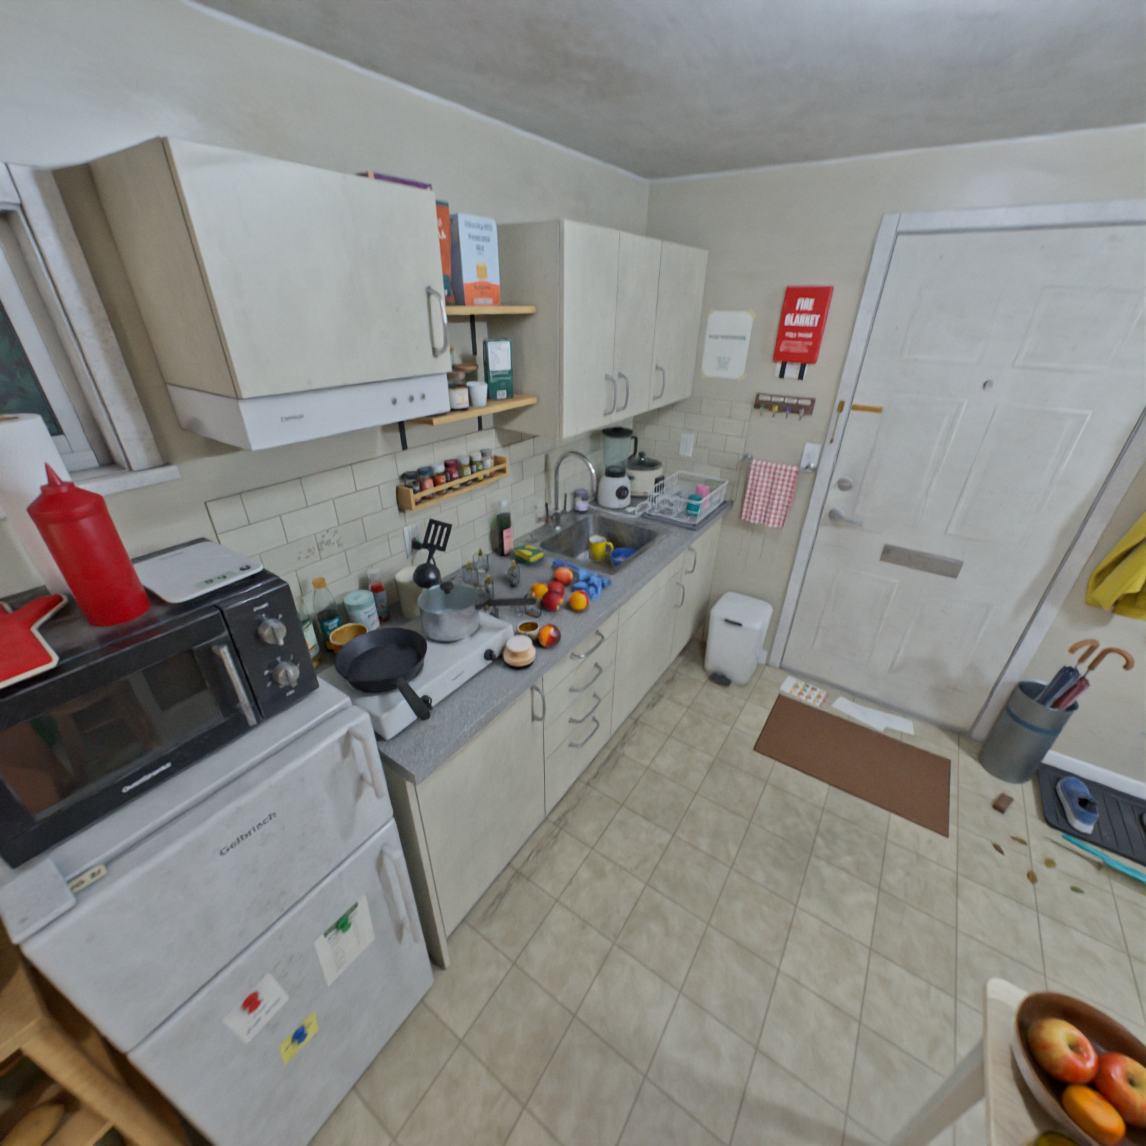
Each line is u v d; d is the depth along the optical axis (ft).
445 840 4.404
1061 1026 2.592
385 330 3.504
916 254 6.077
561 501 7.842
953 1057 4.550
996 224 5.581
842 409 7.105
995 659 7.283
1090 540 6.164
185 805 2.598
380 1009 4.236
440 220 4.196
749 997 4.923
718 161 6.318
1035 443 6.127
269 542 4.284
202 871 2.554
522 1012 4.799
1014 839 6.406
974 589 7.092
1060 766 7.310
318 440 4.409
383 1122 4.149
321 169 2.897
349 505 4.813
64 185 2.808
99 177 2.827
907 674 8.068
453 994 4.916
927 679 7.924
